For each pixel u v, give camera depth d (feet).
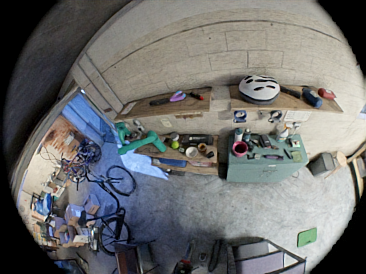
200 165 4.864
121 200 6.204
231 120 3.260
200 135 4.012
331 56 0.665
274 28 1.027
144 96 3.220
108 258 3.253
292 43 1.067
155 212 5.252
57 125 6.996
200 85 2.548
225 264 2.598
